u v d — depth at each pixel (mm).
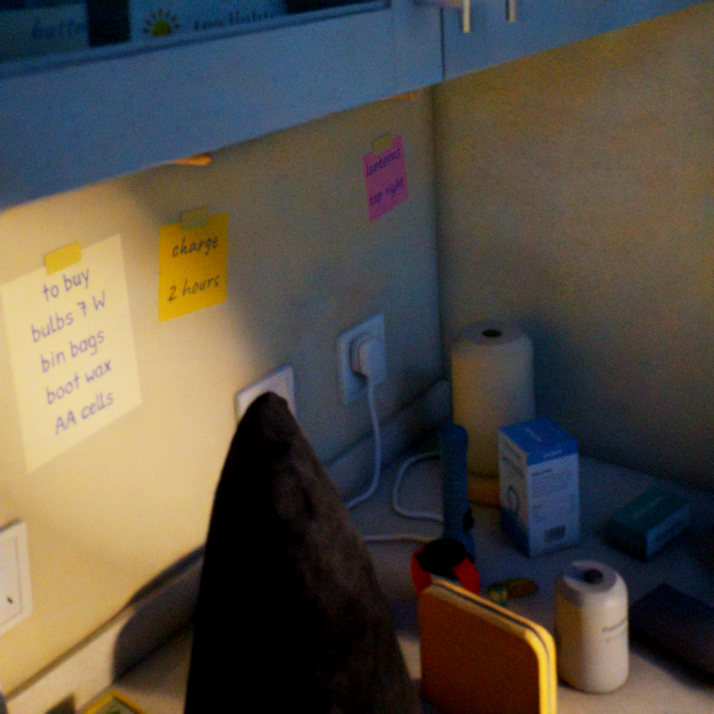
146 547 996
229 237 1076
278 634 618
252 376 1110
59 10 560
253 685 622
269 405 704
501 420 1201
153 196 991
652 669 939
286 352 1153
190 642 999
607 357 1272
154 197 992
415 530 1162
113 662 951
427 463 1300
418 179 1356
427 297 1382
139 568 989
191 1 648
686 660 948
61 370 910
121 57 481
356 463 1243
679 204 1199
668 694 909
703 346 1201
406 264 1339
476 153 1347
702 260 1190
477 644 868
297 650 616
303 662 614
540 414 1336
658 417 1243
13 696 870
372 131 1272
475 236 1362
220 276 1065
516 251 1329
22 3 712
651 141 1210
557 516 1112
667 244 1212
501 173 1329
